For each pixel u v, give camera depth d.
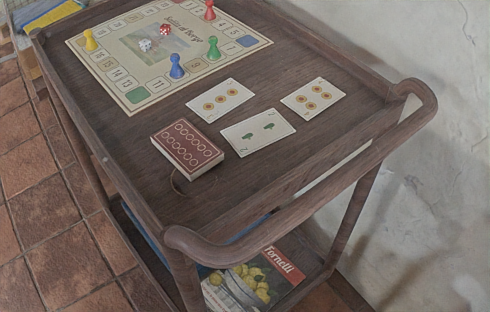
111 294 1.087
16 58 1.859
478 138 0.527
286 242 1.064
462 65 0.494
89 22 0.709
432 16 0.496
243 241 0.346
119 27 0.685
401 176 0.726
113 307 1.062
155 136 0.498
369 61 0.656
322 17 0.697
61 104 0.789
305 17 0.736
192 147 0.487
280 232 0.357
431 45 0.526
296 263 1.024
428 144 0.629
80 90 0.578
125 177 0.448
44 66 0.596
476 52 0.460
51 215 1.252
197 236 0.350
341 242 0.861
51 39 0.679
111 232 1.219
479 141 0.527
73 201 1.292
